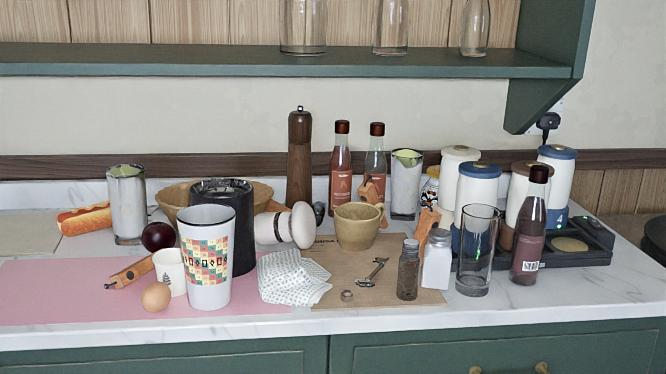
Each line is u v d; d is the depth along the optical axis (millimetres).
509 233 1114
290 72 1052
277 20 1264
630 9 1373
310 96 1343
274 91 1328
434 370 1021
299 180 1271
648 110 1468
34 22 1201
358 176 1385
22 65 989
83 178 1339
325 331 944
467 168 1067
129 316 926
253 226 1059
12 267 1057
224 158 1345
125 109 1298
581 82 1418
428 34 1317
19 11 1190
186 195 1281
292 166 1265
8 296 968
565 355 1049
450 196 1173
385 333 986
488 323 982
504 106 1413
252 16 1254
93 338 894
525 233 1017
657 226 1460
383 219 1244
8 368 911
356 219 1203
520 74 1111
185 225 890
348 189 1278
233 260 1032
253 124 1347
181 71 1027
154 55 1095
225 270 932
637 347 1065
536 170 985
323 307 961
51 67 996
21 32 1204
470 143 1434
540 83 1244
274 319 933
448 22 1314
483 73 1100
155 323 912
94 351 925
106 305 952
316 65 1055
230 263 941
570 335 1036
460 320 972
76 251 1124
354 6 1275
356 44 1303
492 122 1423
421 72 1084
